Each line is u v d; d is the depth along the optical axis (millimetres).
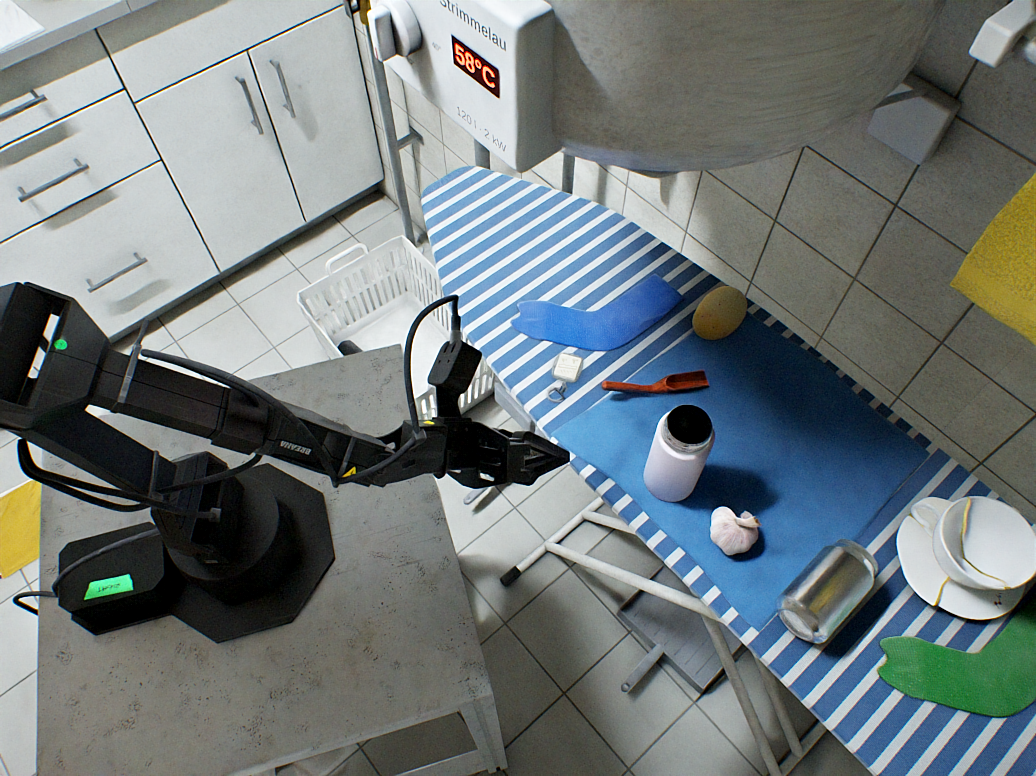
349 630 865
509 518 1886
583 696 1673
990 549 900
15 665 1701
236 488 843
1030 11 449
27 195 1606
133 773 788
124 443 701
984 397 1061
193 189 1921
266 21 1751
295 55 1862
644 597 1782
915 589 880
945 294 1016
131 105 1669
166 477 744
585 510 1872
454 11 558
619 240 1176
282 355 2132
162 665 845
